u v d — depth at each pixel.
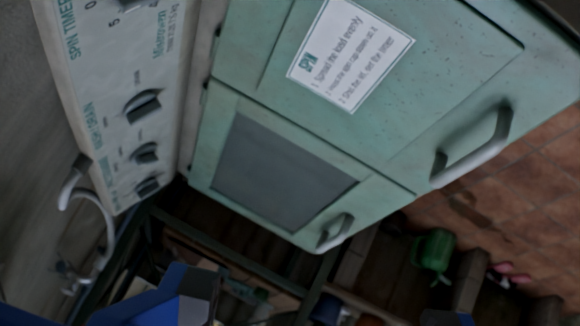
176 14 0.451
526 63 0.347
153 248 2.263
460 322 0.126
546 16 0.316
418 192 0.608
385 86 0.453
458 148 0.490
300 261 2.458
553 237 2.024
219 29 0.515
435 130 0.483
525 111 0.394
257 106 0.604
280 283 1.635
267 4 0.430
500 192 1.936
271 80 0.530
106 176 0.710
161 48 0.492
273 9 0.433
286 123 0.608
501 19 0.324
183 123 0.790
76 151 0.836
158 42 0.476
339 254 2.305
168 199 2.365
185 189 2.355
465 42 0.357
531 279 2.502
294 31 0.441
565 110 1.360
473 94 0.411
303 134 0.613
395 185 0.622
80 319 1.392
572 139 1.450
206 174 0.898
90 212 1.139
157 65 0.520
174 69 0.558
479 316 2.652
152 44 0.472
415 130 0.491
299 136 0.622
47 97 0.607
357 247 2.250
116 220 1.491
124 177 0.772
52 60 0.391
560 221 1.889
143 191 0.869
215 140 0.747
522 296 2.763
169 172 0.927
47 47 0.371
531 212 1.945
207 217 2.394
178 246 1.671
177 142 0.830
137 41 0.446
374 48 0.413
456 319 0.127
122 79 0.493
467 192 2.060
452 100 0.424
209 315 0.119
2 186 0.592
